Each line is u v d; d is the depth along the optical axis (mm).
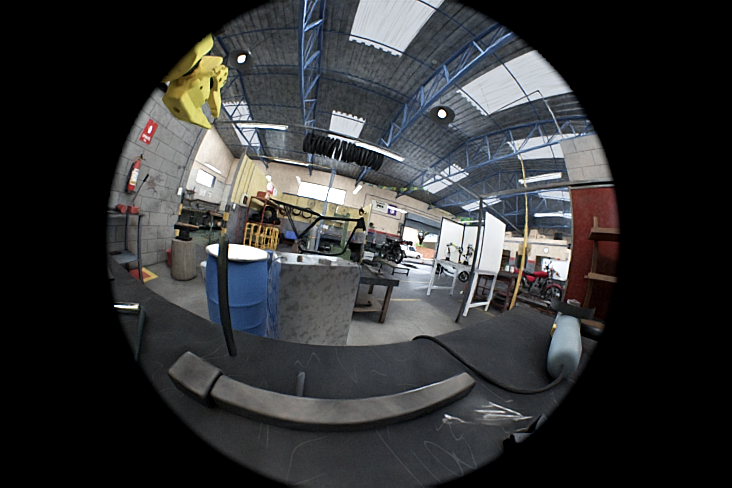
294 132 4733
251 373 75
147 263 656
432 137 4307
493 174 4848
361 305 1703
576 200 452
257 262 754
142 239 565
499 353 128
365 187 8295
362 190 8257
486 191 6414
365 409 60
